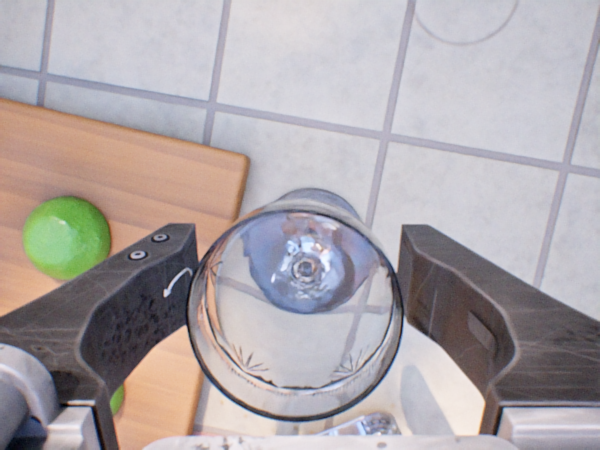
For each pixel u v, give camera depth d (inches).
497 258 10.52
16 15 10.59
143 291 4.62
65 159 10.16
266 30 10.30
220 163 9.96
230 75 10.46
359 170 10.51
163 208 10.14
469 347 4.45
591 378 3.13
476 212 10.44
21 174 10.25
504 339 3.77
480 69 10.11
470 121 10.24
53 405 2.81
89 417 2.87
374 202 10.60
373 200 10.59
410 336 10.84
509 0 9.92
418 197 10.48
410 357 10.89
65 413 2.84
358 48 10.23
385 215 10.57
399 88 10.26
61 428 2.75
